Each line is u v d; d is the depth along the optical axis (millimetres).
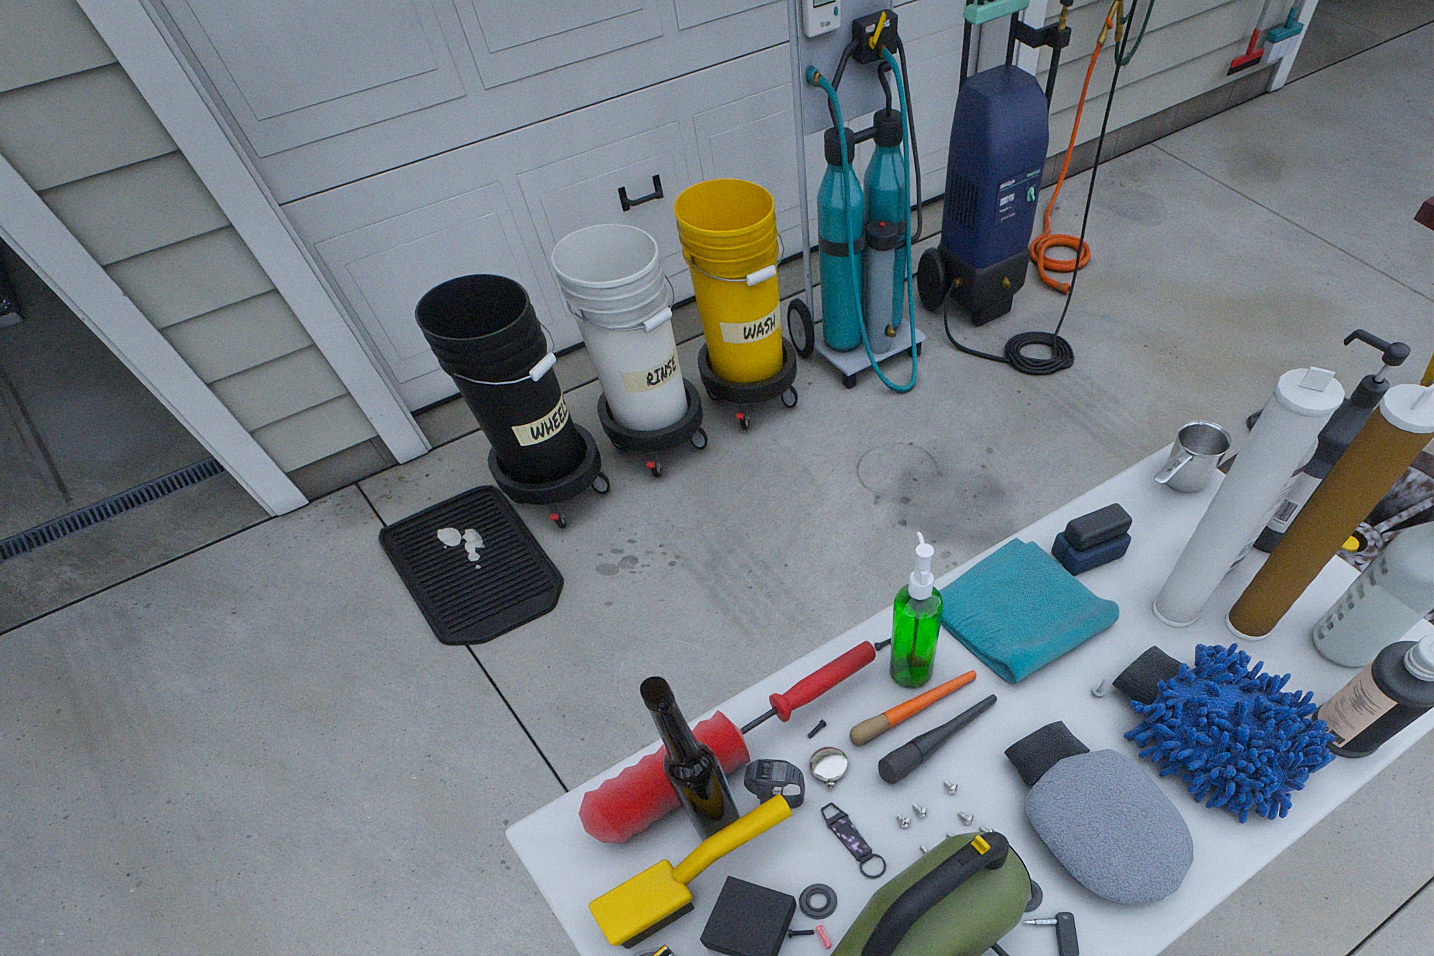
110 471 1922
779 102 1961
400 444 1893
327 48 1421
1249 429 2007
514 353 1464
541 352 1520
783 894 604
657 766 613
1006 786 683
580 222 1895
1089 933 625
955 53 2138
